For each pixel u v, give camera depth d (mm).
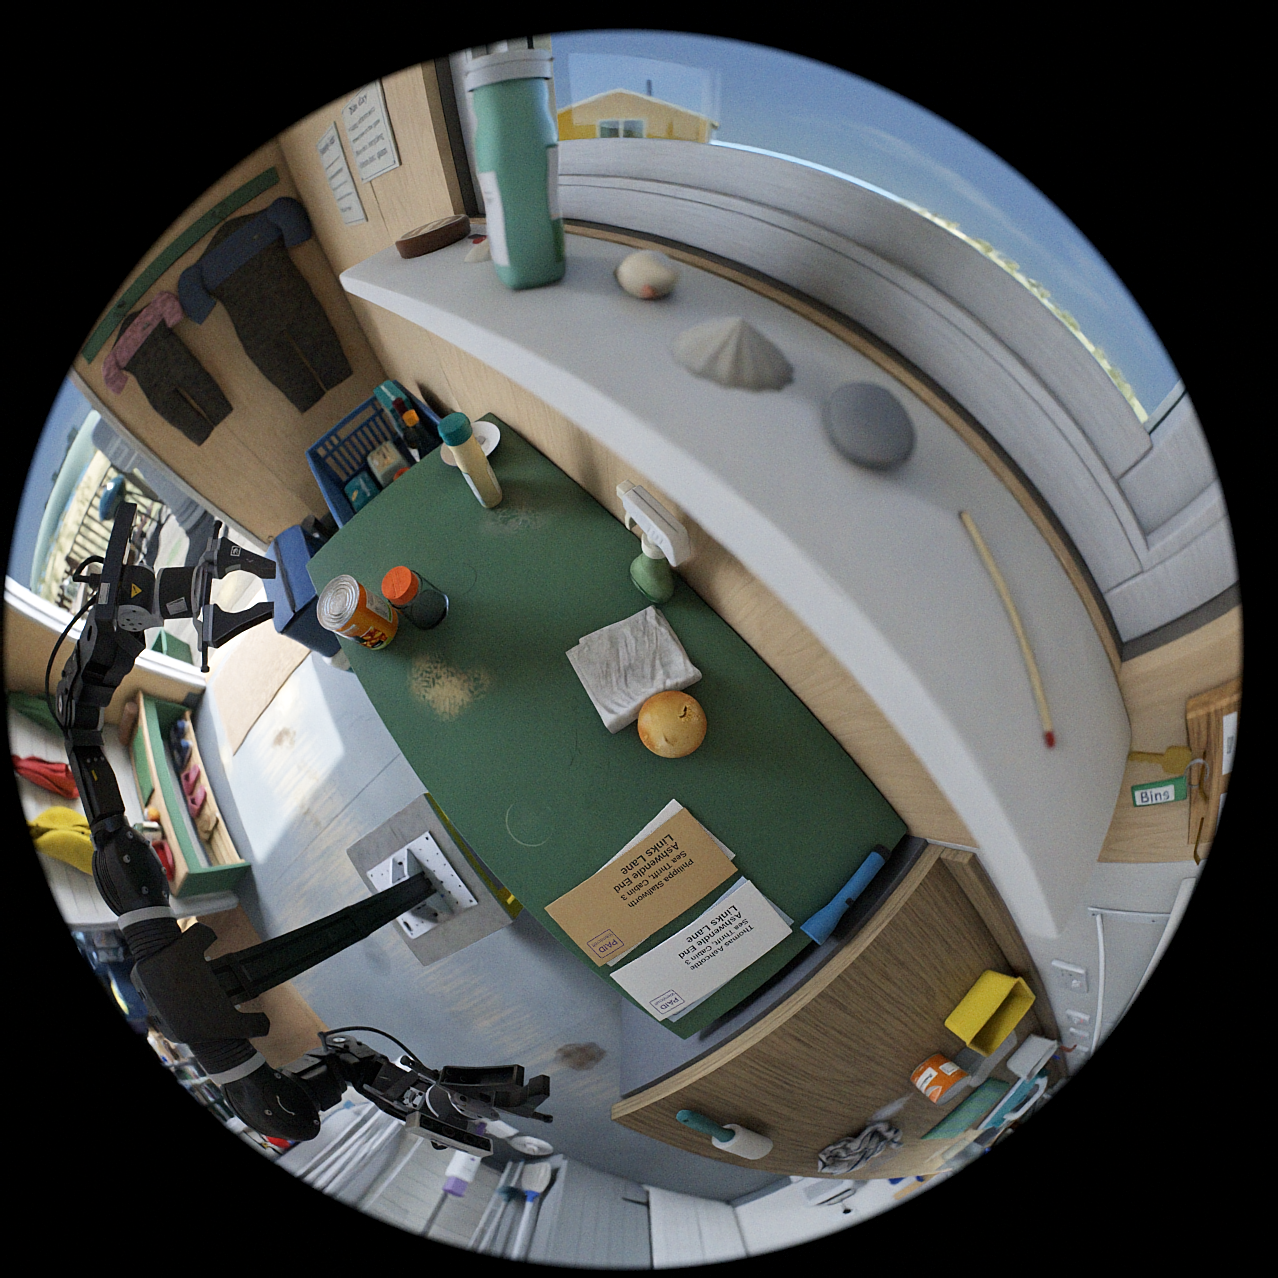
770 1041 312
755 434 117
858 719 400
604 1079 929
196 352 429
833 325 143
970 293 80
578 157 135
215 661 1392
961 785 98
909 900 358
